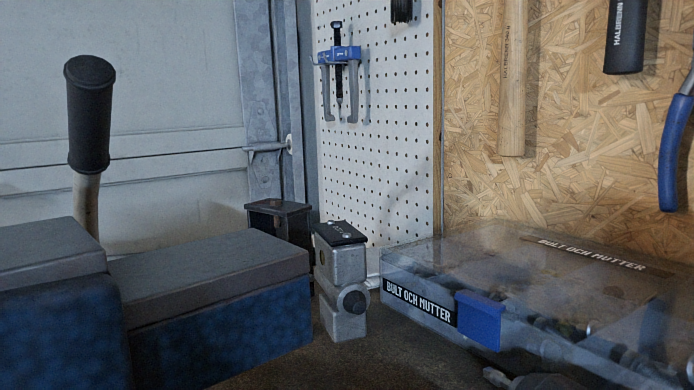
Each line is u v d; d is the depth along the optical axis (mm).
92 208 513
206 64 948
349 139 875
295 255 256
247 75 980
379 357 393
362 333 422
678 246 434
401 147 742
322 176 1036
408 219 753
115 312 182
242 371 246
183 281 224
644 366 316
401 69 714
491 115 601
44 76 812
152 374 215
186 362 225
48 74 815
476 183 641
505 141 538
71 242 199
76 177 459
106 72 360
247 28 964
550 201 544
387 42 734
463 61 629
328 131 942
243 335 243
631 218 467
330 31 878
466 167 653
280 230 525
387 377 365
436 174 693
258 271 243
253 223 514
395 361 386
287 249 264
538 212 561
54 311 169
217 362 235
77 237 206
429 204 702
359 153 852
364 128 826
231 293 235
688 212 422
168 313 216
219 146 977
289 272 255
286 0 936
